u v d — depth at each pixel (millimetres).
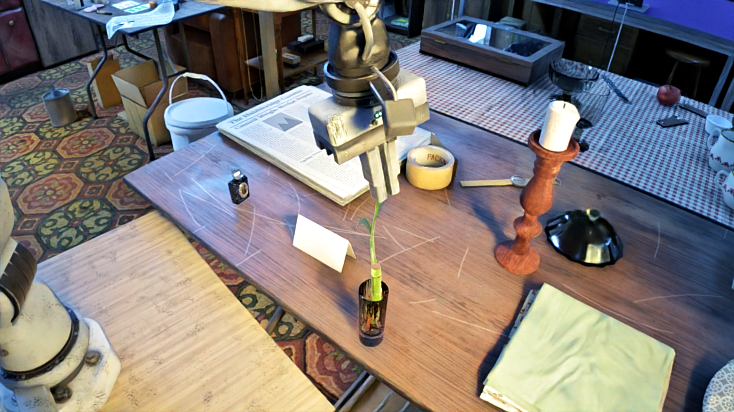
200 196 862
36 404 478
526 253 721
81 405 540
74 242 1786
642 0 1636
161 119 2352
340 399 1257
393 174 485
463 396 549
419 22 3945
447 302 671
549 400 524
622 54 2786
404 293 684
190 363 636
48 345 502
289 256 741
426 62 1452
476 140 1056
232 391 605
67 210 1951
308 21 4288
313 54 2770
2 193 434
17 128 2568
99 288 740
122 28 1749
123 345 653
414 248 763
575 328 612
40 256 1711
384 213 835
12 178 2142
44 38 3200
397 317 647
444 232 796
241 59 2630
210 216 816
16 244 476
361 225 807
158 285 753
